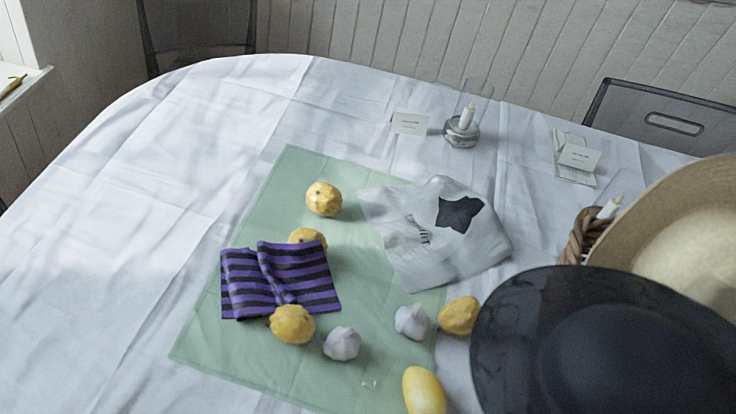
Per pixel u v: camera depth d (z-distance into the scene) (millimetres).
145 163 1074
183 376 752
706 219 611
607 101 1737
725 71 1504
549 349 576
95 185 1028
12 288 853
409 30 1892
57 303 835
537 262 899
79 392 729
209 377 751
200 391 736
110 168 1063
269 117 1186
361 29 1975
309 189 945
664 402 463
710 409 453
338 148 1113
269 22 2134
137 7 1974
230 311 827
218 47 2327
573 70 1717
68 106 1766
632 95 1682
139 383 742
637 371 485
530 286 660
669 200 618
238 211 983
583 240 792
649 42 1541
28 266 886
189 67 1329
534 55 1745
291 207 990
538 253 914
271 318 772
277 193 1016
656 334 504
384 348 776
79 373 750
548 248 923
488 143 1135
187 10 2247
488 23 1740
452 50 1873
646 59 1580
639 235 644
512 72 1828
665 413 460
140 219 966
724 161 593
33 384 734
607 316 537
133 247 920
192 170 1060
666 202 619
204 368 760
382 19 1907
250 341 793
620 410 480
